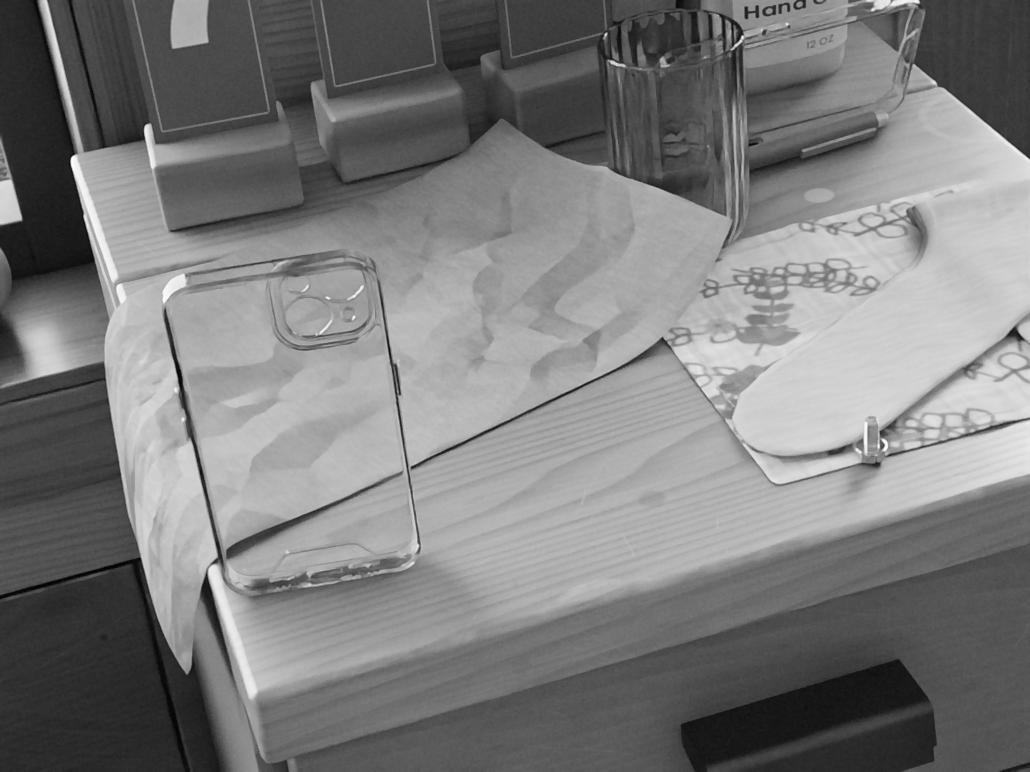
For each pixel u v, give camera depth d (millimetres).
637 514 811
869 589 848
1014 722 920
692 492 820
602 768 855
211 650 976
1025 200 960
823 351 883
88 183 1084
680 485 824
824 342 889
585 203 987
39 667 1307
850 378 865
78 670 1318
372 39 1044
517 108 1050
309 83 1154
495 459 850
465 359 912
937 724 905
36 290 1272
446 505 828
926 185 1002
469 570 793
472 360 911
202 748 1386
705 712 856
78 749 1352
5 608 1276
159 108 1020
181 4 994
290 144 1021
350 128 1040
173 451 876
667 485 825
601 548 796
